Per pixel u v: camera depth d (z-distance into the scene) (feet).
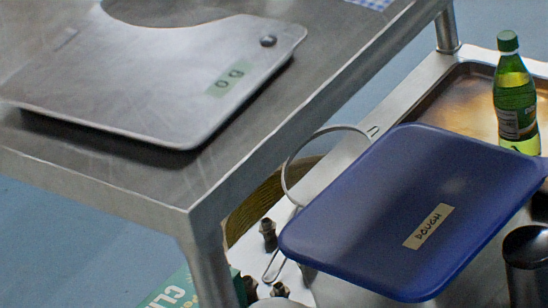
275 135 4.769
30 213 9.744
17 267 9.330
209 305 4.927
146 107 4.857
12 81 5.134
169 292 7.300
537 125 7.827
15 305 9.046
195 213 4.549
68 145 4.912
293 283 7.624
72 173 4.797
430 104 8.528
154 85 4.950
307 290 7.563
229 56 5.004
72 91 5.014
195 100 4.836
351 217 7.152
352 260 6.909
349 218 7.149
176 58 5.055
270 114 4.839
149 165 4.742
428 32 10.545
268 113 4.845
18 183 10.031
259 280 7.690
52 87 5.056
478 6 10.689
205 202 4.574
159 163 4.741
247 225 9.072
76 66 5.133
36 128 5.026
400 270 6.795
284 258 7.694
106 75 5.053
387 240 6.973
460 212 7.034
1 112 5.143
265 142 4.737
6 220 9.732
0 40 5.527
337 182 7.376
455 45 8.981
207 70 4.962
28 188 9.965
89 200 4.827
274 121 4.804
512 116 7.705
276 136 4.775
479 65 8.663
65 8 5.624
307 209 7.254
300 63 5.039
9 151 4.962
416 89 8.753
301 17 5.266
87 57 5.166
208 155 4.726
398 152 7.481
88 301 8.951
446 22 8.873
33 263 9.331
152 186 4.653
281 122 4.793
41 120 5.058
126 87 4.972
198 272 4.850
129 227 9.437
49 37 5.478
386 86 10.124
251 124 4.815
